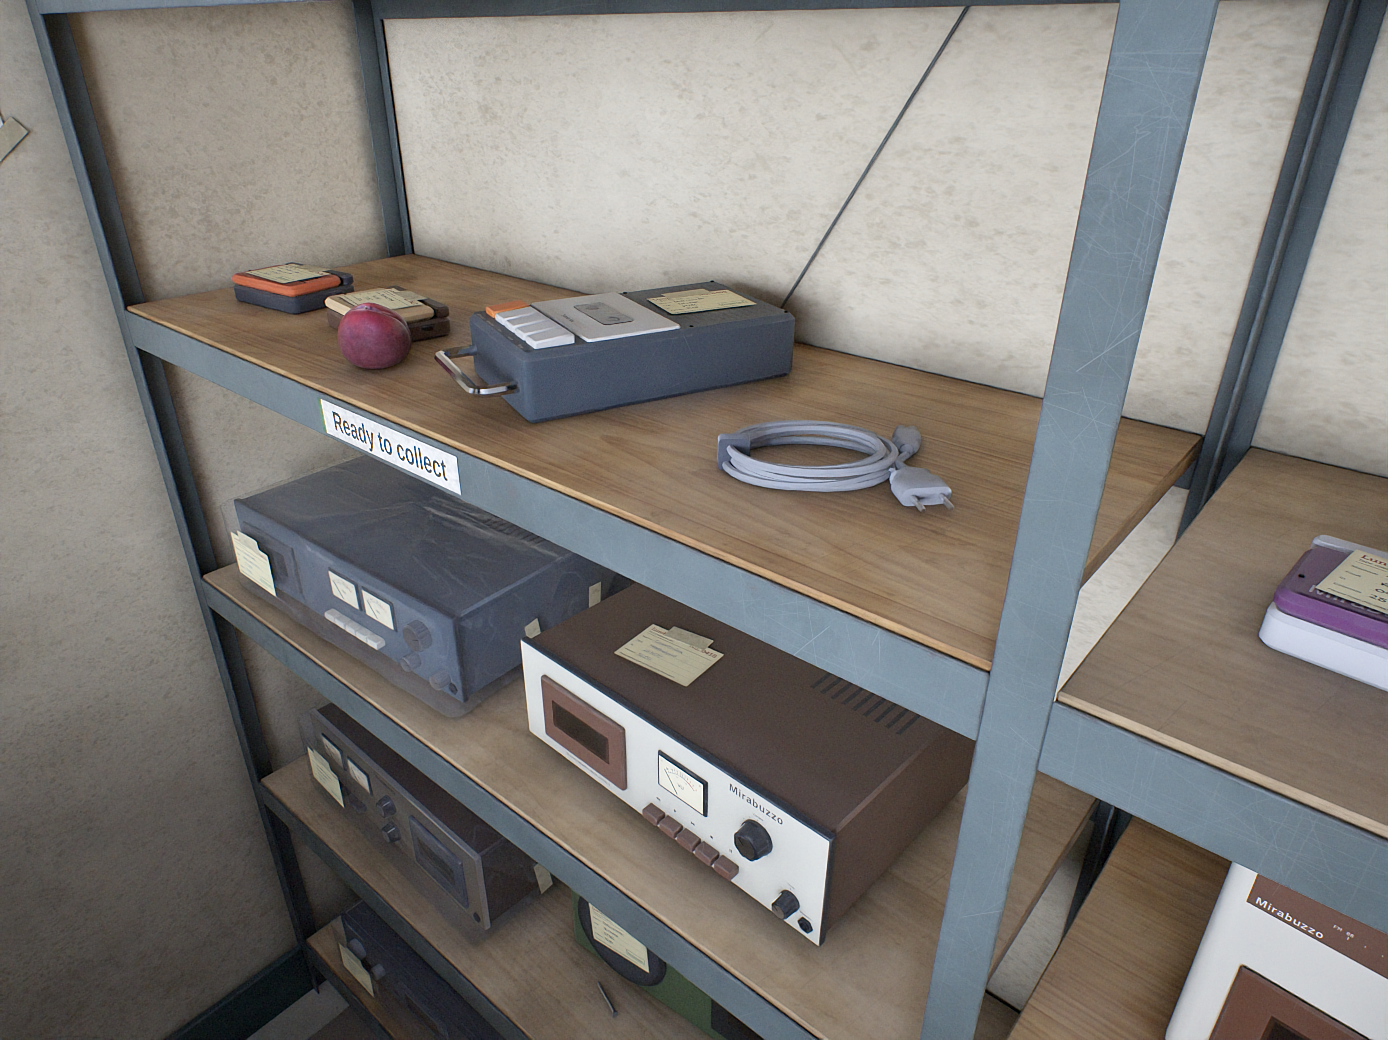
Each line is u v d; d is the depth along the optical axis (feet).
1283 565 1.747
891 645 1.575
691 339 2.497
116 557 3.787
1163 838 2.676
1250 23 1.983
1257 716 1.357
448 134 3.852
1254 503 1.980
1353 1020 1.757
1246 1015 1.903
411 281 3.797
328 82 3.857
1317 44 1.906
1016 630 1.403
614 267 3.491
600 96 3.241
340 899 5.324
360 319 2.670
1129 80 1.050
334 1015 5.176
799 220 2.889
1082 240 1.144
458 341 3.043
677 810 2.558
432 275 3.894
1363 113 1.914
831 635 1.658
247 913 4.847
